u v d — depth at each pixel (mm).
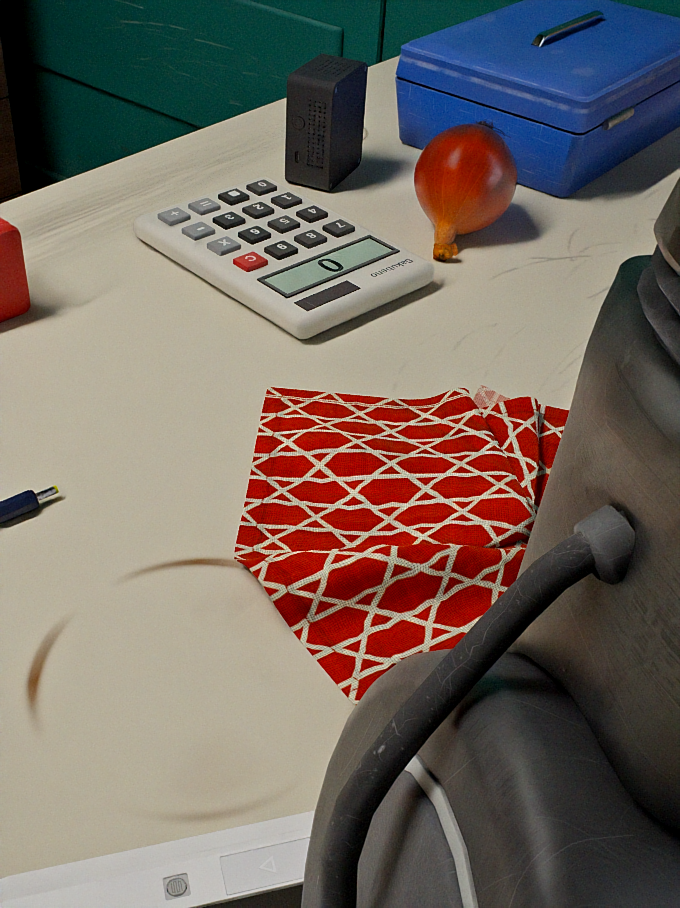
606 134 789
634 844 139
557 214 773
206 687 415
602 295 682
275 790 381
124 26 2031
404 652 433
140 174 787
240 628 440
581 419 163
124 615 443
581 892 133
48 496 492
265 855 283
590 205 789
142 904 271
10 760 384
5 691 408
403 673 182
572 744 150
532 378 601
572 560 148
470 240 733
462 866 149
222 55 1908
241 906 278
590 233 752
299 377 589
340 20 1729
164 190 768
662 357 145
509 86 771
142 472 516
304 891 210
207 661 426
